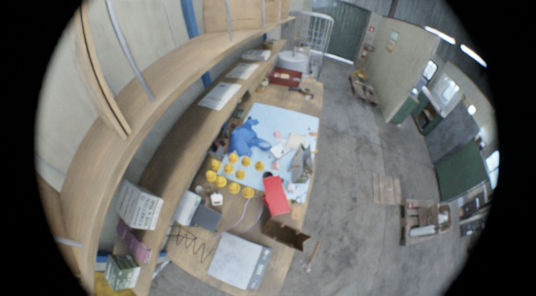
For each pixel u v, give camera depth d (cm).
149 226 28.1
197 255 58.9
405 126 243.5
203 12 39.9
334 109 257.3
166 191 38.0
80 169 9.6
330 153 201.2
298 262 119.9
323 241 132.6
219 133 109.0
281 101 130.4
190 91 63.2
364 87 275.7
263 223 73.0
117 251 20.3
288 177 89.1
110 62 18.0
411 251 91.7
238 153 96.4
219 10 38.8
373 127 234.4
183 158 45.2
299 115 120.0
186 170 42.7
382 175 176.3
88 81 5.9
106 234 20.7
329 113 249.9
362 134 223.1
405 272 73.0
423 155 193.3
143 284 16.6
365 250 116.7
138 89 21.7
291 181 87.1
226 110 58.4
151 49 31.3
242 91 66.0
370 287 80.2
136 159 40.1
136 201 25.0
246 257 56.5
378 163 188.9
